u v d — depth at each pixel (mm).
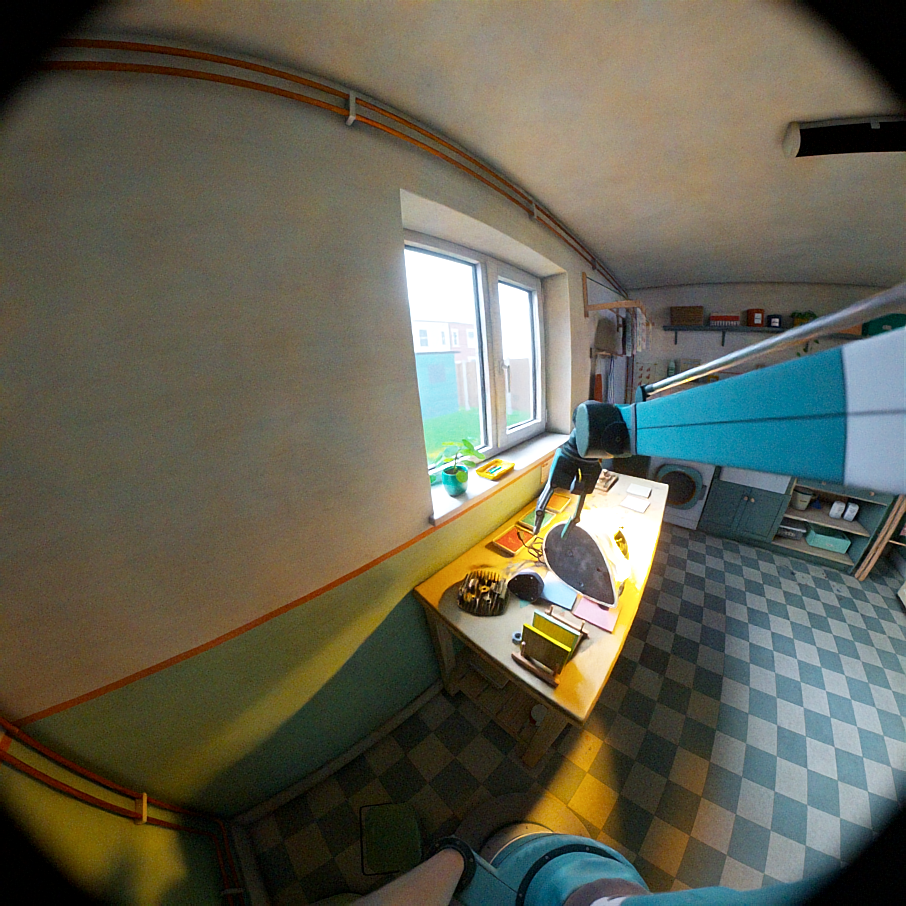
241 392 402
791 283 1051
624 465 2816
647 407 290
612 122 408
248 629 456
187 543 361
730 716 582
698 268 1351
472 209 673
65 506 198
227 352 369
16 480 134
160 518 323
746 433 130
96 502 239
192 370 333
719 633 989
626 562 728
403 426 678
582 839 178
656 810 388
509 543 964
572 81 302
